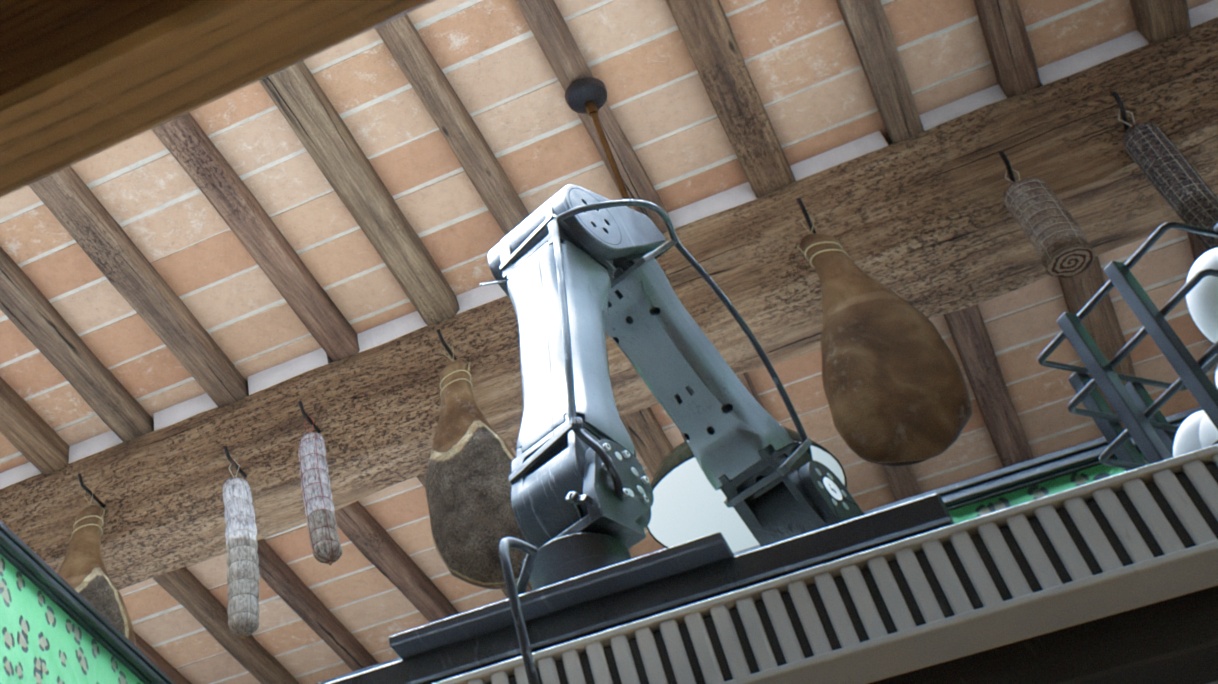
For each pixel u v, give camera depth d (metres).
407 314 4.009
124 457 4.156
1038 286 3.999
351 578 4.754
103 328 4.014
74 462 4.250
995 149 3.445
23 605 1.724
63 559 4.031
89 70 0.280
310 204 3.753
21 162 0.293
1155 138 3.146
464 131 3.524
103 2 0.290
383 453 3.791
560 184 3.733
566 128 3.623
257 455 3.912
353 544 4.645
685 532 2.697
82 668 1.784
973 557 0.674
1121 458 0.834
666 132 3.636
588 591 0.791
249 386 4.120
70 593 1.798
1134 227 3.346
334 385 3.953
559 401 0.981
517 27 3.431
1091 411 0.844
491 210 3.697
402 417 3.779
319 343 3.995
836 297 3.227
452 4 3.385
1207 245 2.961
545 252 1.115
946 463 4.463
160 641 4.950
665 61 3.500
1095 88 3.414
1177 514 0.645
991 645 0.669
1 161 0.293
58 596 1.788
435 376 3.820
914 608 0.674
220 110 3.559
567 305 1.022
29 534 4.128
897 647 0.668
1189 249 3.927
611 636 0.731
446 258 3.883
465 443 3.439
